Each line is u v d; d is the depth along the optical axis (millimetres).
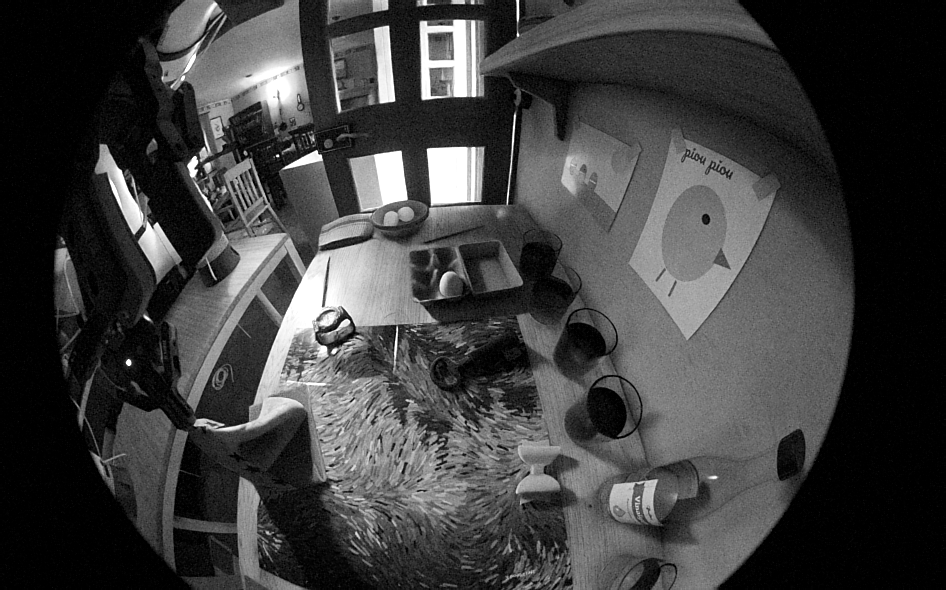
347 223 639
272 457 205
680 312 196
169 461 117
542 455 230
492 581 120
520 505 198
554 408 291
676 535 83
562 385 315
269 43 1278
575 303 430
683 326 190
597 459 226
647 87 156
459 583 121
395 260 538
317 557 124
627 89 200
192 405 235
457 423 284
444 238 597
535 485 200
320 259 555
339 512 183
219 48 691
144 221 172
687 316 185
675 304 205
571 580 101
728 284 126
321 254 571
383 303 444
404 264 526
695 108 111
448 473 235
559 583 102
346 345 373
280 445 226
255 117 3186
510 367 342
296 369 334
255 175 1225
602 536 141
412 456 250
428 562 144
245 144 3550
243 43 918
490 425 280
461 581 123
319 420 276
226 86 1826
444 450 257
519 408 295
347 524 172
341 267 527
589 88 281
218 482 501
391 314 424
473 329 396
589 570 106
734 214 108
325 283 479
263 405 272
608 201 321
